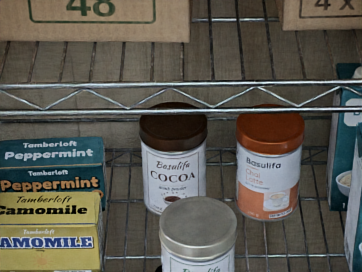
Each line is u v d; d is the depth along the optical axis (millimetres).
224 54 1311
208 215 1073
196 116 1222
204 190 1266
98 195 1180
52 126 1383
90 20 829
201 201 1092
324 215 1486
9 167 1224
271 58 820
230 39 1297
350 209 1151
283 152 1186
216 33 1291
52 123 1380
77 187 1243
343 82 793
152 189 1243
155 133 1195
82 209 1158
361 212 1103
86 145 1259
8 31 839
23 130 1387
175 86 794
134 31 834
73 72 1328
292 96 1353
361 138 1076
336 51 1309
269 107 810
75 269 1176
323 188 1453
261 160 1195
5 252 1160
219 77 1334
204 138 1209
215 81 794
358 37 1296
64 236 1144
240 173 1233
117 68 1324
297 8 839
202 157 1225
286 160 1197
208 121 1378
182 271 1060
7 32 839
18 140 1270
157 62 1319
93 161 1232
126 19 828
